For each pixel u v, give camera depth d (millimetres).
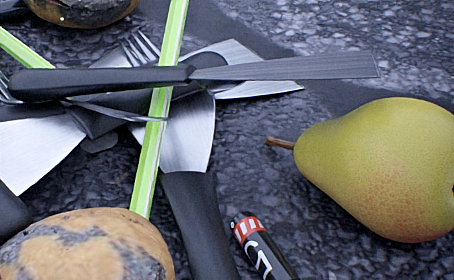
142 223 385
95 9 559
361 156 399
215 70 456
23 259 363
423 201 387
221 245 409
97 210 387
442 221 395
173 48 490
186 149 469
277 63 454
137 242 366
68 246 361
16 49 537
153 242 372
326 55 459
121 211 389
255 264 410
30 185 433
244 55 557
